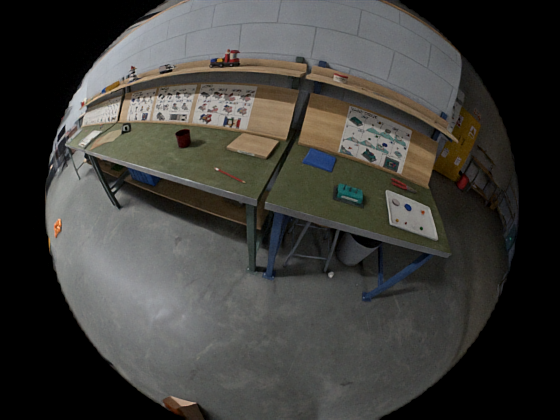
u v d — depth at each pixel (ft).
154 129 3.416
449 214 7.099
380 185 2.819
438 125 2.275
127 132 3.355
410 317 3.699
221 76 3.235
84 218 4.256
